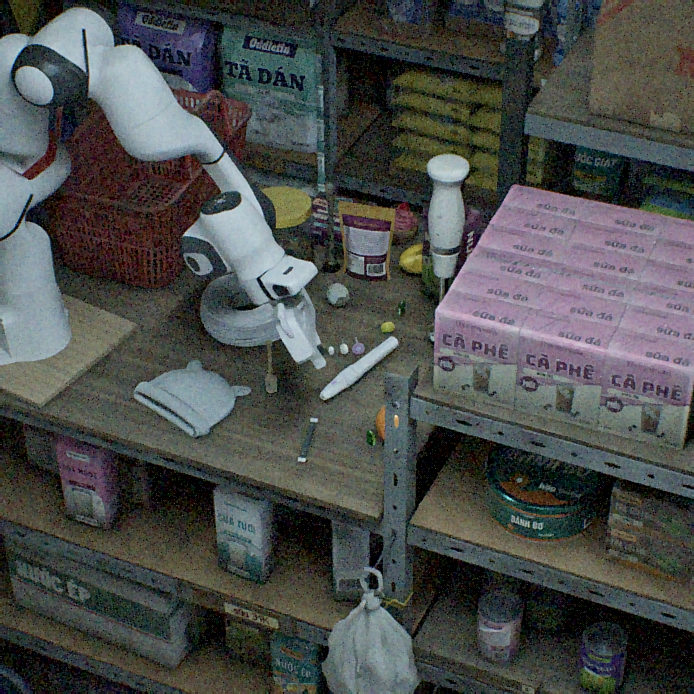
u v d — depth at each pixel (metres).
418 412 2.559
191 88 4.566
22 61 2.547
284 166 4.525
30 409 2.933
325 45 4.240
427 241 3.111
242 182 2.760
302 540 3.133
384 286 3.214
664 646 2.917
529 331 2.417
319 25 4.213
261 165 4.556
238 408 2.930
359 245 3.183
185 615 3.263
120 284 3.225
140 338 3.090
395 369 3.013
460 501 2.748
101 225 3.133
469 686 2.881
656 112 2.651
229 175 2.747
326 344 3.072
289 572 3.067
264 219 2.776
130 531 3.154
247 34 4.443
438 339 2.487
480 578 3.052
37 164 2.809
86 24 2.611
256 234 2.660
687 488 2.419
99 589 3.258
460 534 2.687
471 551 2.685
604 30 2.608
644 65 2.611
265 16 4.252
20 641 3.406
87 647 3.348
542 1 3.967
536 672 2.873
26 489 3.247
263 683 3.273
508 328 2.425
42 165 2.822
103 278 3.241
